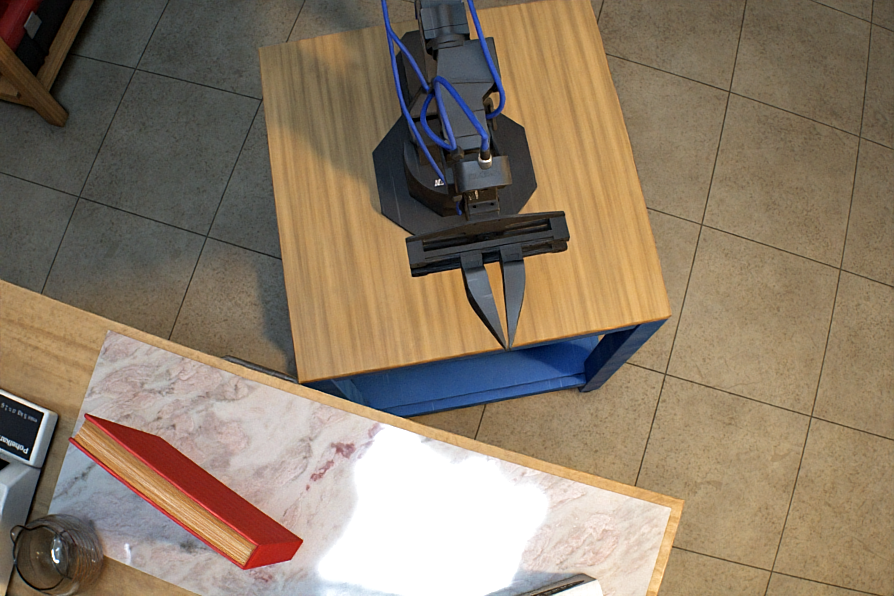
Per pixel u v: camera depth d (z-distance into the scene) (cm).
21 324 97.1
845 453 175.0
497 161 76.7
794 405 178.0
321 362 114.0
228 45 201.6
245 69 199.8
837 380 179.0
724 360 180.8
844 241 186.8
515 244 84.2
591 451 176.8
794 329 182.1
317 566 89.9
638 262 116.6
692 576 169.7
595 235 117.6
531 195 118.9
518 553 89.9
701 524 172.4
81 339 96.6
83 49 202.8
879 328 181.6
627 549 89.7
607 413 178.6
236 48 201.3
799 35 200.0
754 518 172.3
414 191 115.4
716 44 199.4
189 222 190.7
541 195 119.1
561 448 177.1
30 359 96.1
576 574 89.2
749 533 171.5
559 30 125.5
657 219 188.8
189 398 94.6
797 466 174.7
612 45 199.6
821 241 186.9
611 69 198.0
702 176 191.1
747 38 199.8
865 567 168.6
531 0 202.9
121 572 89.9
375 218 118.8
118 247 189.6
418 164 111.8
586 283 116.0
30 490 89.7
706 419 177.8
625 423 178.0
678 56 198.7
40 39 182.0
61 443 93.6
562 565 89.5
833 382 178.9
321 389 121.5
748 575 169.3
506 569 89.5
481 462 92.4
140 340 96.4
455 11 89.8
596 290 115.7
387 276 116.7
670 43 199.6
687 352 181.4
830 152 192.2
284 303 185.7
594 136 121.2
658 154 192.5
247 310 185.5
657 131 193.9
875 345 180.7
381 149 120.3
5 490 84.4
